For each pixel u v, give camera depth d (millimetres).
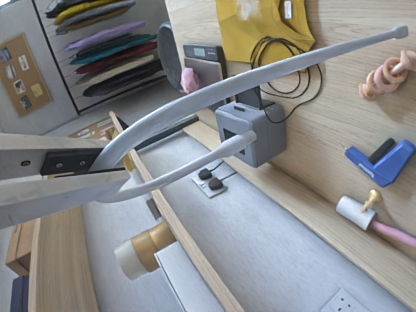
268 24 498
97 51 1666
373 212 461
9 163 59
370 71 354
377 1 271
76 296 439
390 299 370
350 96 424
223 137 771
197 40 883
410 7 227
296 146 665
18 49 1515
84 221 833
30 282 323
